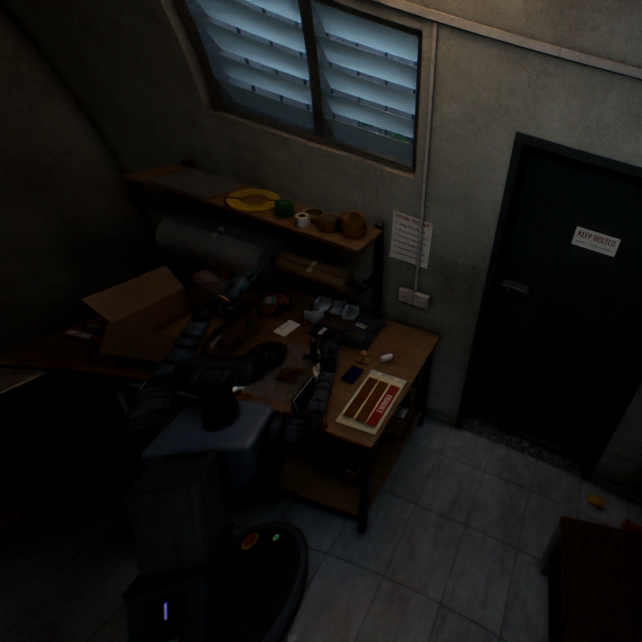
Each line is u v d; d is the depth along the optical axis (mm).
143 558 1385
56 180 2229
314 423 1575
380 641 2046
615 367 2332
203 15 1920
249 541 2031
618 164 1646
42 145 2171
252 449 1362
